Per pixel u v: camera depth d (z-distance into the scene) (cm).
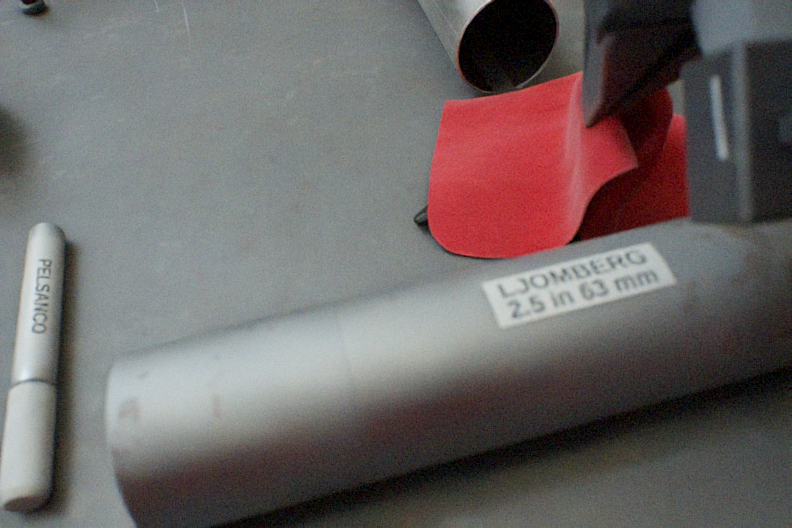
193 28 43.0
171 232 29.9
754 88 13.2
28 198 32.2
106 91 38.4
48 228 28.6
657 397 19.7
